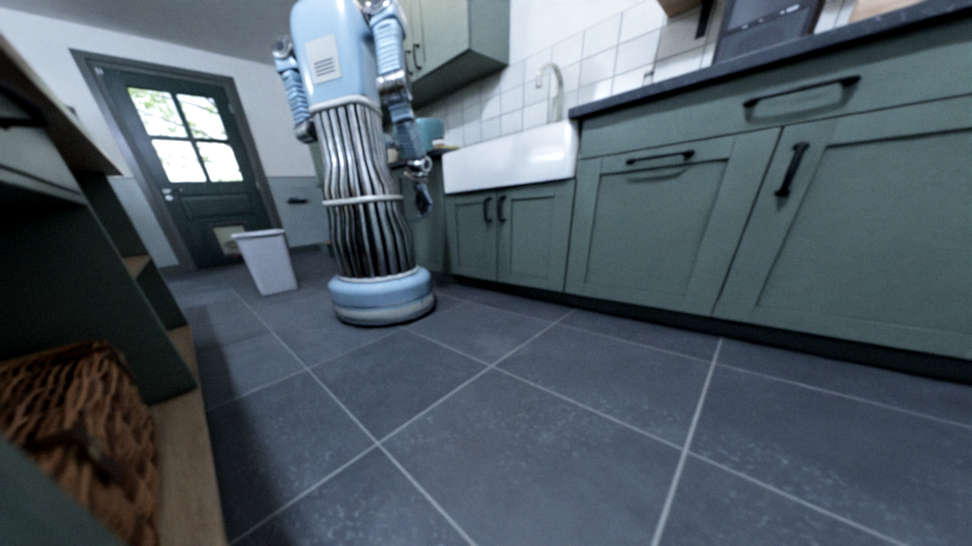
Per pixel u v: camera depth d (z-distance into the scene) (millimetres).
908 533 356
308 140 1085
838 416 533
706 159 692
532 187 1035
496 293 1400
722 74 605
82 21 2122
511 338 940
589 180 892
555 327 989
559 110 1289
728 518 389
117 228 907
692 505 409
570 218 977
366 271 1065
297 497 474
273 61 2896
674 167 744
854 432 498
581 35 1186
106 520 269
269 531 425
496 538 390
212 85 2716
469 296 1392
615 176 845
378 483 484
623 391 649
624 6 1070
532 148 965
